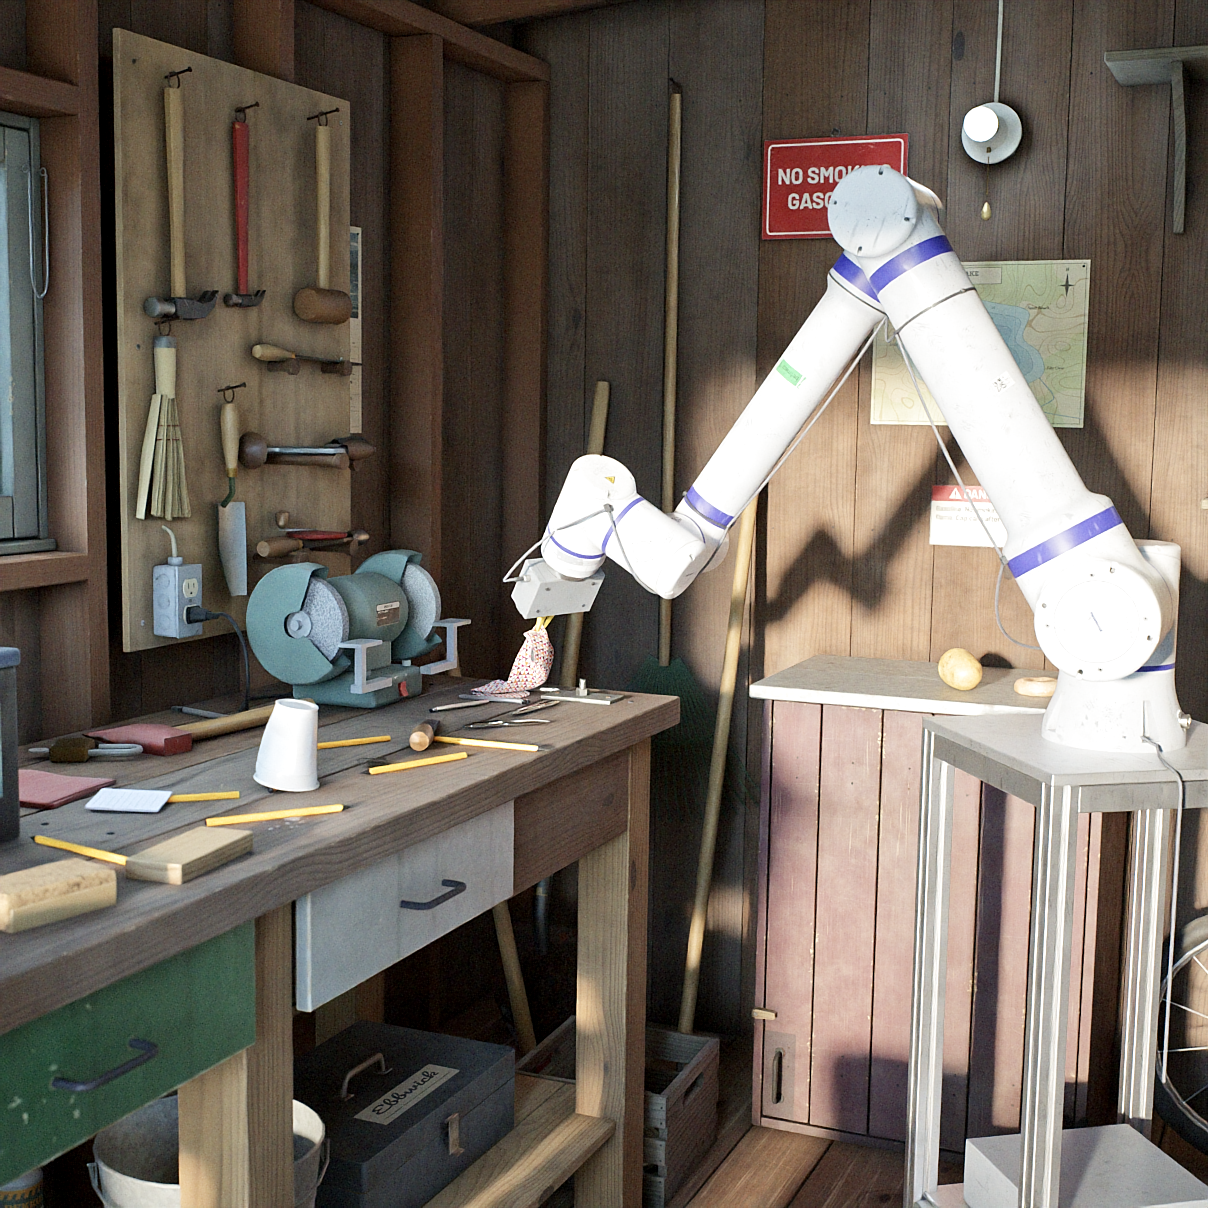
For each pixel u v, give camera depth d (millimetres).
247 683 2430
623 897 2652
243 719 2356
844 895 3084
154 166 2409
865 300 2378
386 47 3157
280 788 1985
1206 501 2932
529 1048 3287
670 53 3493
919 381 3352
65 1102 1433
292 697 2646
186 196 2479
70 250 2307
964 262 3292
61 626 2381
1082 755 2281
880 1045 3085
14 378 2290
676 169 3480
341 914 1829
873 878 3058
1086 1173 2459
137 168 2375
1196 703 3203
